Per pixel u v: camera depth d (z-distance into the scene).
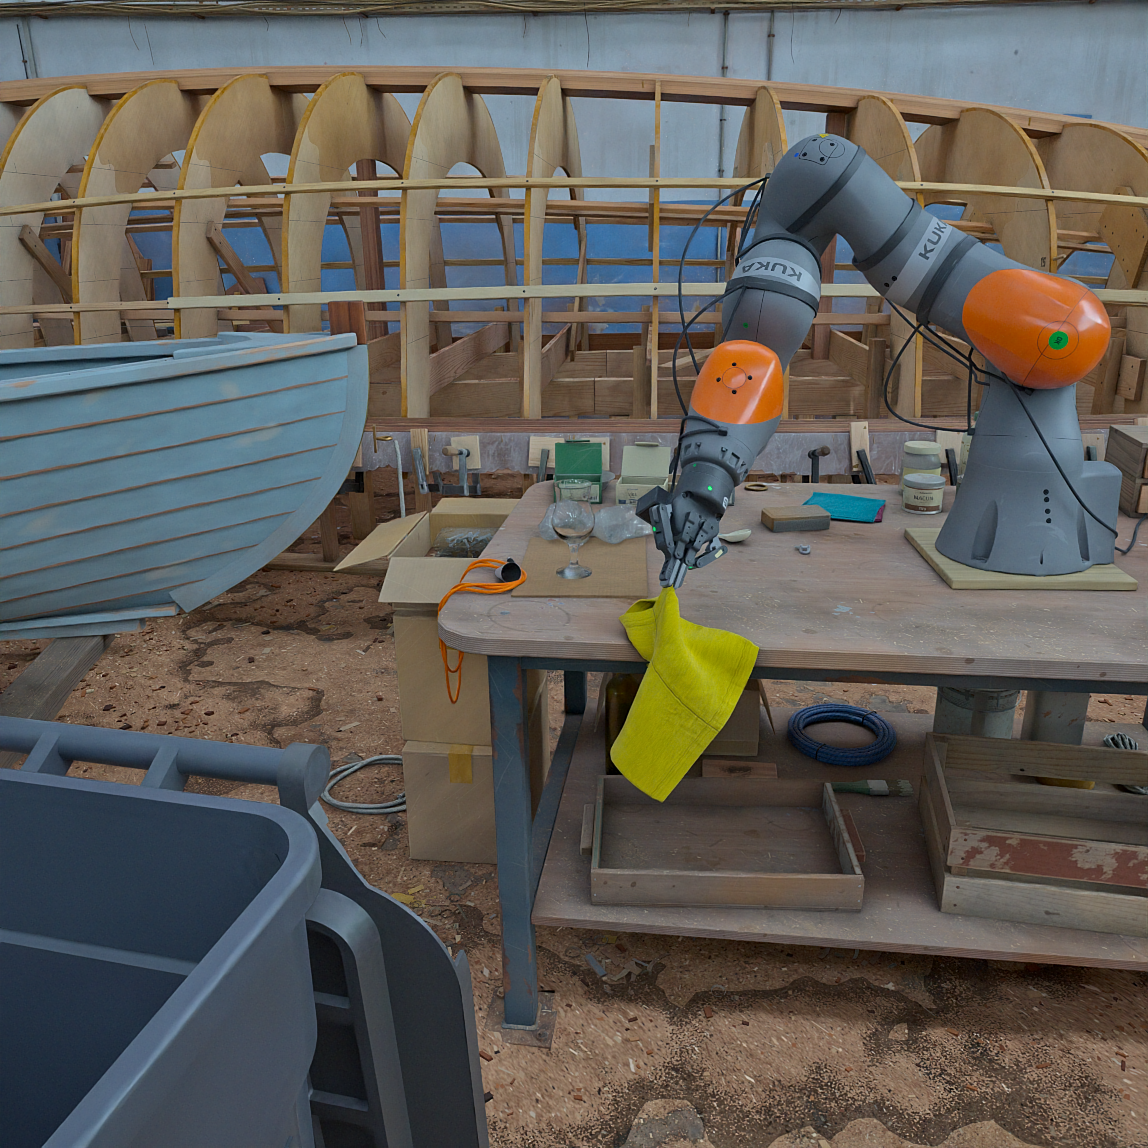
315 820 0.812
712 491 1.277
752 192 6.443
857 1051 1.578
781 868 1.650
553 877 1.649
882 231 1.429
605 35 6.249
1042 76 6.017
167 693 2.849
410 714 2.016
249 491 2.355
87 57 6.696
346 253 6.910
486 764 1.989
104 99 4.347
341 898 0.834
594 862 1.582
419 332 3.380
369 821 2.228
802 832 1.749
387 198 3.664
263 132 4.064
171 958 0.793
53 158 3.985
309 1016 0.711
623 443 3.046
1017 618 1.366
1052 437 1.473
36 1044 0.851
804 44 6.124
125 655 3.089
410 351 3.258
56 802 0.769
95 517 2.203
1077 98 6.032
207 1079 0.584
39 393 1.937
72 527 2.194
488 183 3.125
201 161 3.514
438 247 5.510
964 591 1.471
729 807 1.828
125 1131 0.490
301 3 6.317
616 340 5.949
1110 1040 1.579
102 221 3.617
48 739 0.862
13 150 3.737
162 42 6.603
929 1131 1.442
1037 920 1.520
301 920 0.692
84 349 2.650
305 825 0.709
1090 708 2.696
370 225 4.411
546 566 1.594
